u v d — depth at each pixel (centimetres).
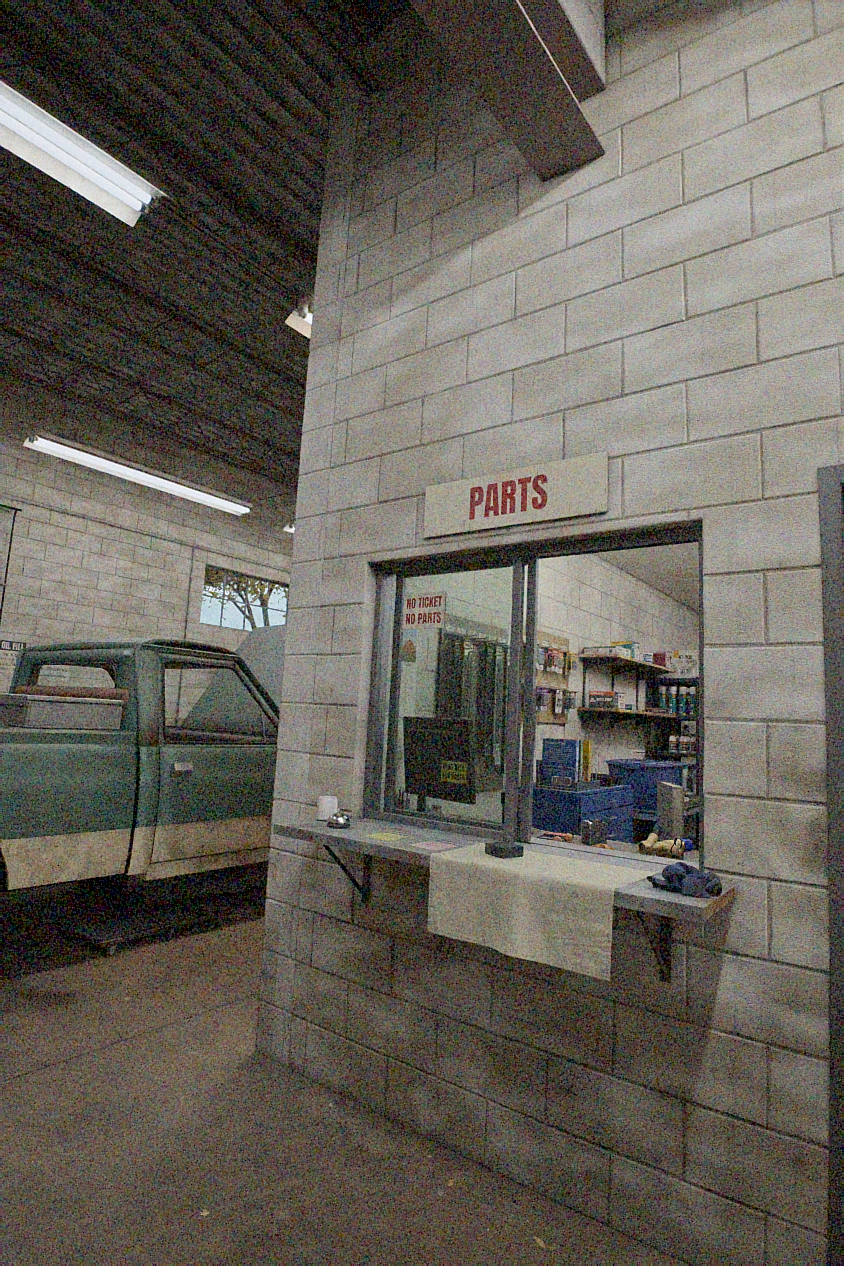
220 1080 249.1
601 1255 172.2
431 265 275.7
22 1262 158.4
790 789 172.7
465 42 195.7
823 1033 160.5
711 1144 171.1
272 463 925.2
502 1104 206.7
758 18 205.8
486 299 255.8
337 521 287.2
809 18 196.1
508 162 259.0
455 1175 202.5
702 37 217.0
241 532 936.1
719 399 197.8
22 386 710.3
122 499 797.5
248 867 596.8
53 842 333.6
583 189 236.5
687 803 496.0
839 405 178.3
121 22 322.4
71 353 648.5
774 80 200.2
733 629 186.7
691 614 734.4
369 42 322.8
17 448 704.4
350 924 252.9
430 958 229.8
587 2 227.7
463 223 268.6
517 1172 200.5
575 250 235.0
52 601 727.7
